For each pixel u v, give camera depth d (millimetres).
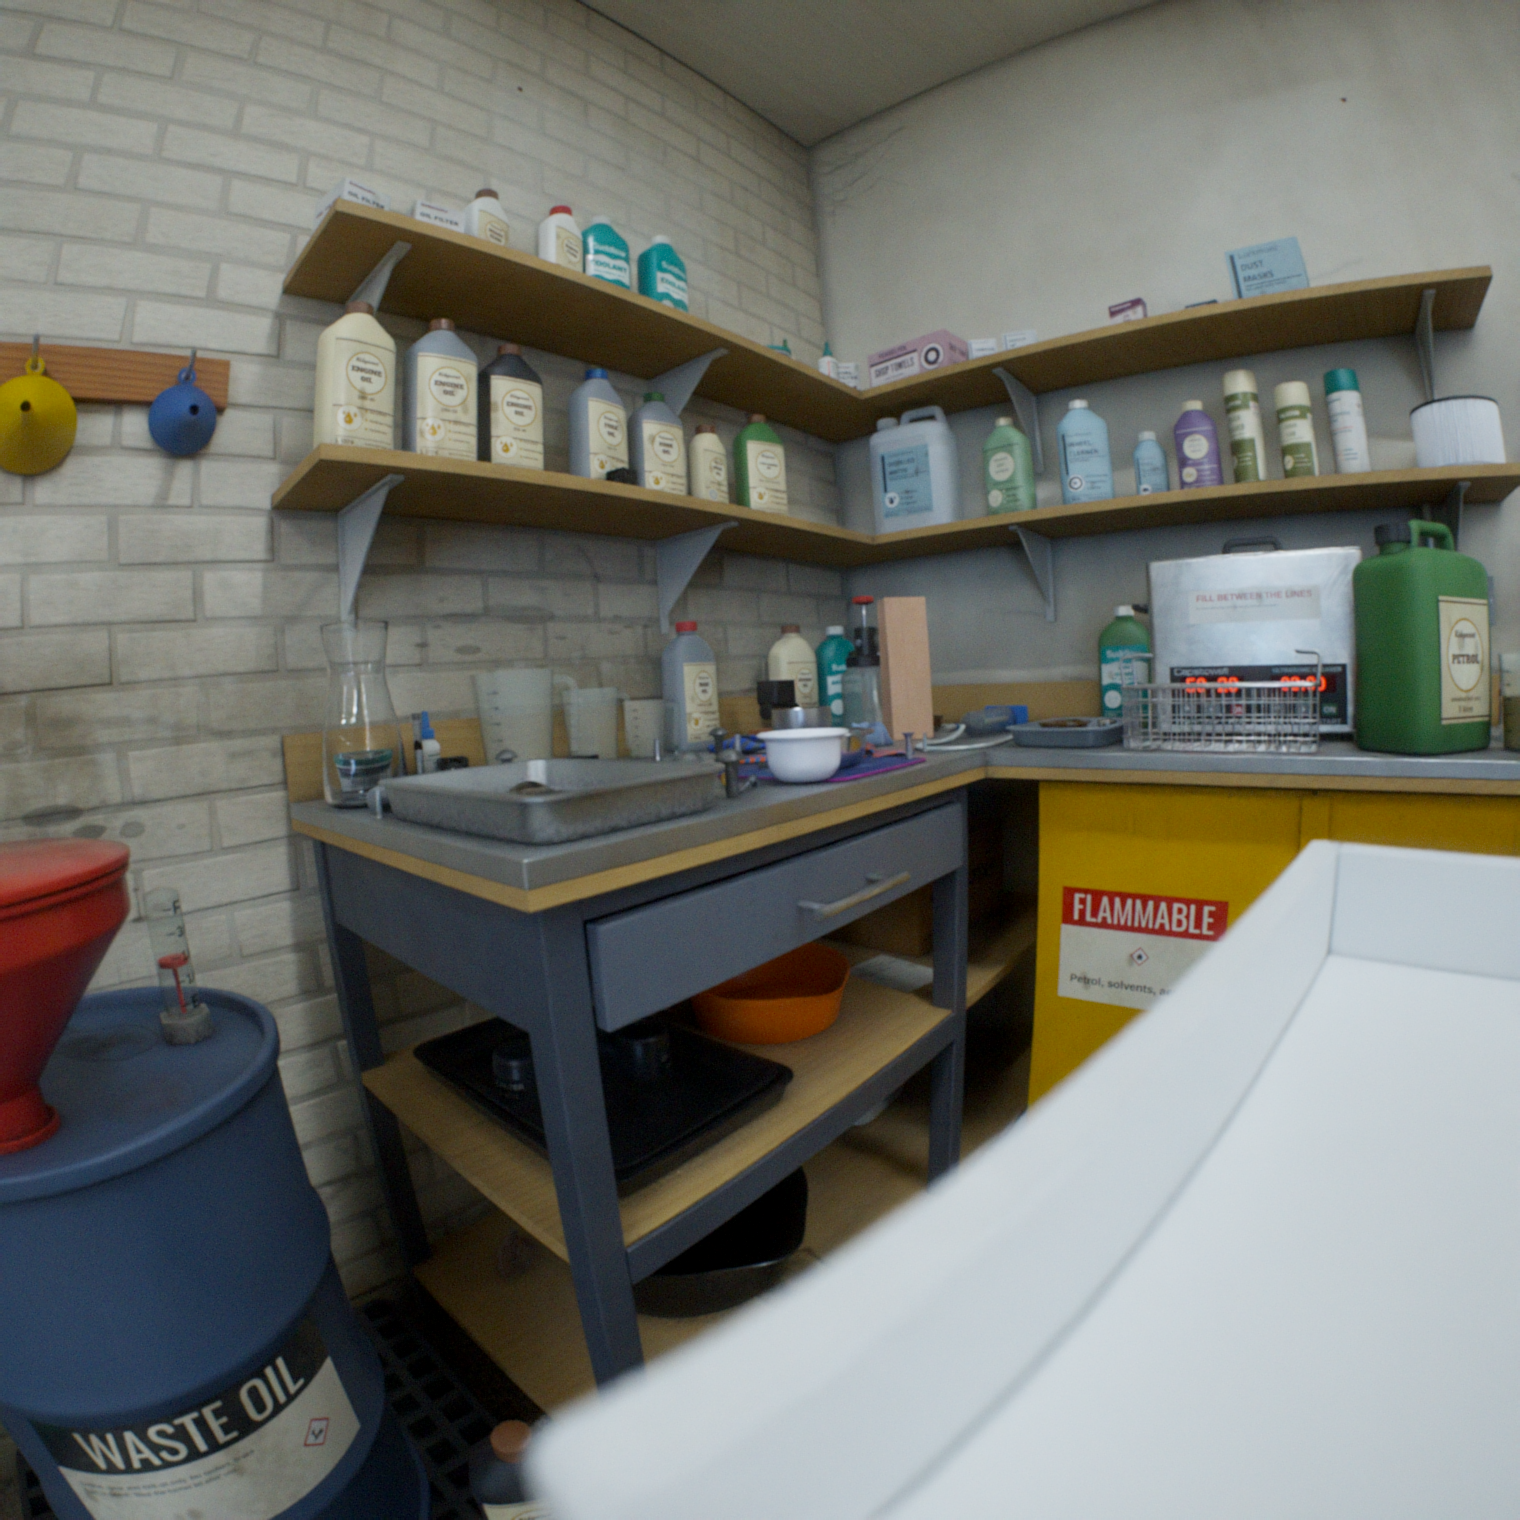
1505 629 949
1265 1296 129
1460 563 668
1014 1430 111
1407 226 919
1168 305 1277
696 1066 946
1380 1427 84
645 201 1367
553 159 1188
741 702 1574
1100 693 1380
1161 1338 126
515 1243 1003
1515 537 912
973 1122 1330
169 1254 378
